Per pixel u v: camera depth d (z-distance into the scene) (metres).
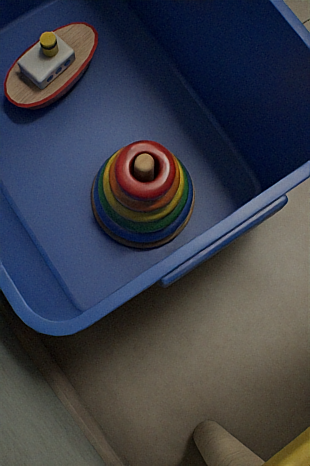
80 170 0.689
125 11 0.726
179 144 0.696
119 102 0.704
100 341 0.661
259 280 0.675
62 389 0.570
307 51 0.450
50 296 0.541
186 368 0.657
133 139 0.696
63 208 0.681
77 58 0.675
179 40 0.658
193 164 0.692
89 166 0.690
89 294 0.665
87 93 0.705
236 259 0.679
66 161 0.690
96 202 0.650
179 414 0.648
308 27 0.733
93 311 0.408
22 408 0.402
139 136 0.697
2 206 0.607
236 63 0.571
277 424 0.648
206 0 0.546
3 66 0.711
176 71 0.711
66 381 0.631
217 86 0.642
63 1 0.728
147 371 0.656
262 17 0.478
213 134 0.699
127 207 0.592
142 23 0.720
